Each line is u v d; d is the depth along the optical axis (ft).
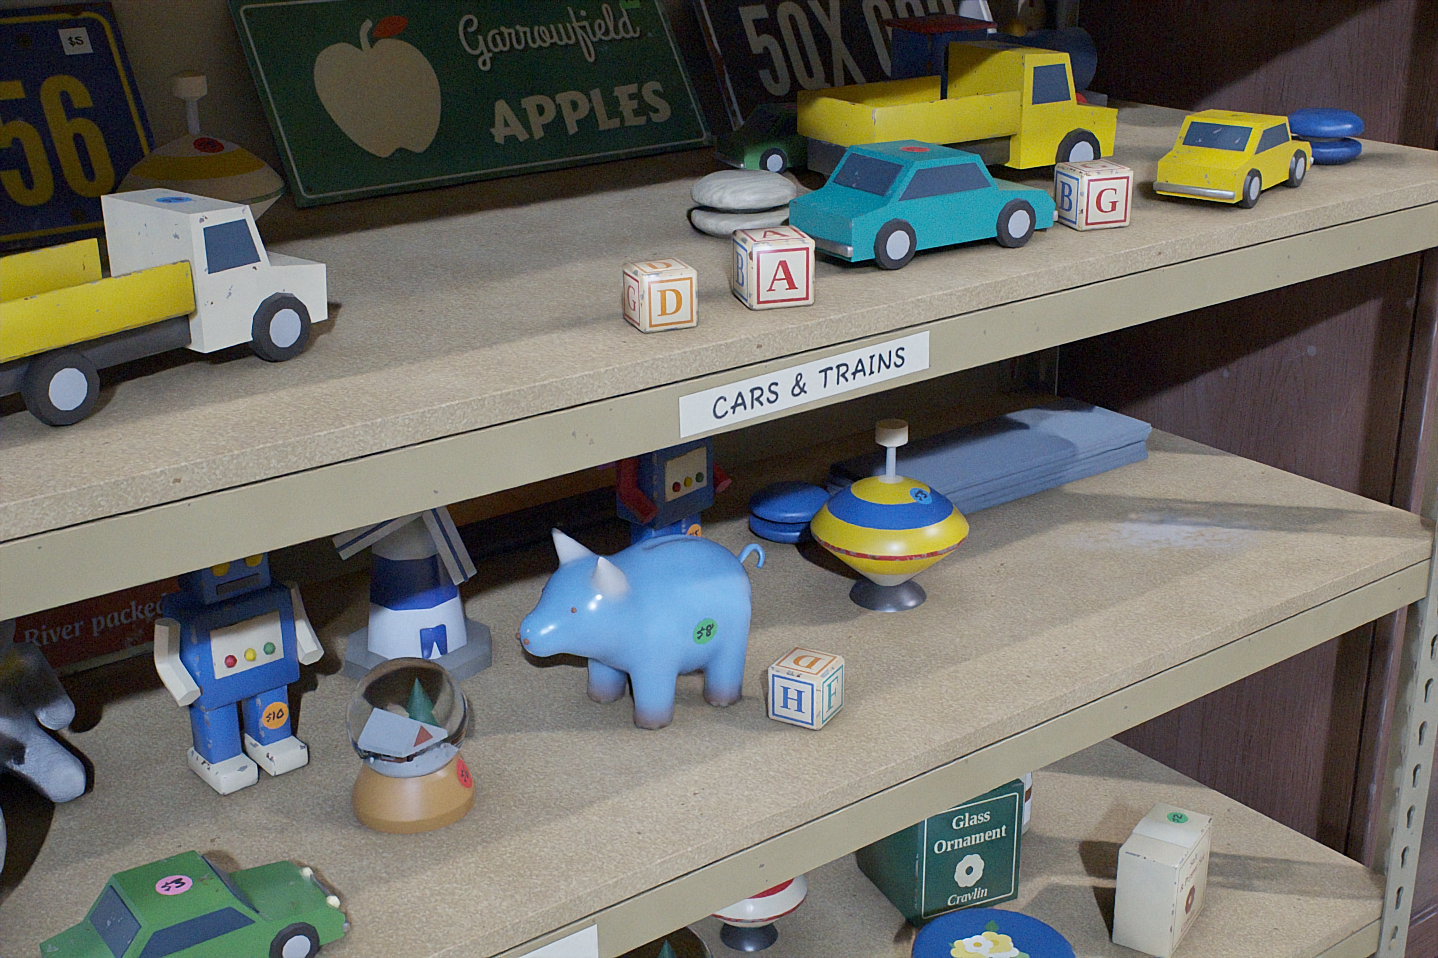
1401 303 4.877
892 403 5.553
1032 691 3.779
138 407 2.671
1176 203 3.880
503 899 3.093
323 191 3.945
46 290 2.779
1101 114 4.046
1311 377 5.161
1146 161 4.308
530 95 4.290
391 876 3.162
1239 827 5.235
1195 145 3.853
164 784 3.462
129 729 3.666
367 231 3.712
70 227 3.648
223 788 3.410
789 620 4.111
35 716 3.721
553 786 3.440
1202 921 4.806
